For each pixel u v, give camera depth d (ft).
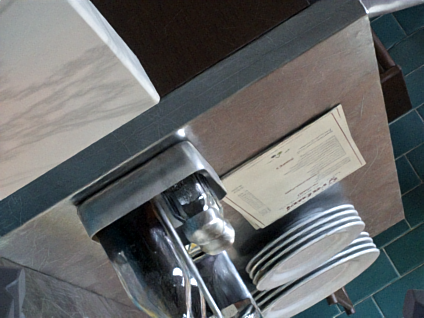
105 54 2.140
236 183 4.109
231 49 3.369
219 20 3.397
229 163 3.891
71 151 2.472
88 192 3.412
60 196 3.369
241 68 3.350
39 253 3.676
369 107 4.182
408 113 11.235
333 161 4.554
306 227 5.144
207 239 3.431
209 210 3.432
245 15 3.384
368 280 10.942
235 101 3.383
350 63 3.628
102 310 4.403
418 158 11.112
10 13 1.829
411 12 11.456
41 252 3.677
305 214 5.165
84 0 2.070
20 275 0.548
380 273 10.935
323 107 3.889
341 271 6.157
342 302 9.546
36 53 1.994
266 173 4.200
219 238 3.598
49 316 3.640
